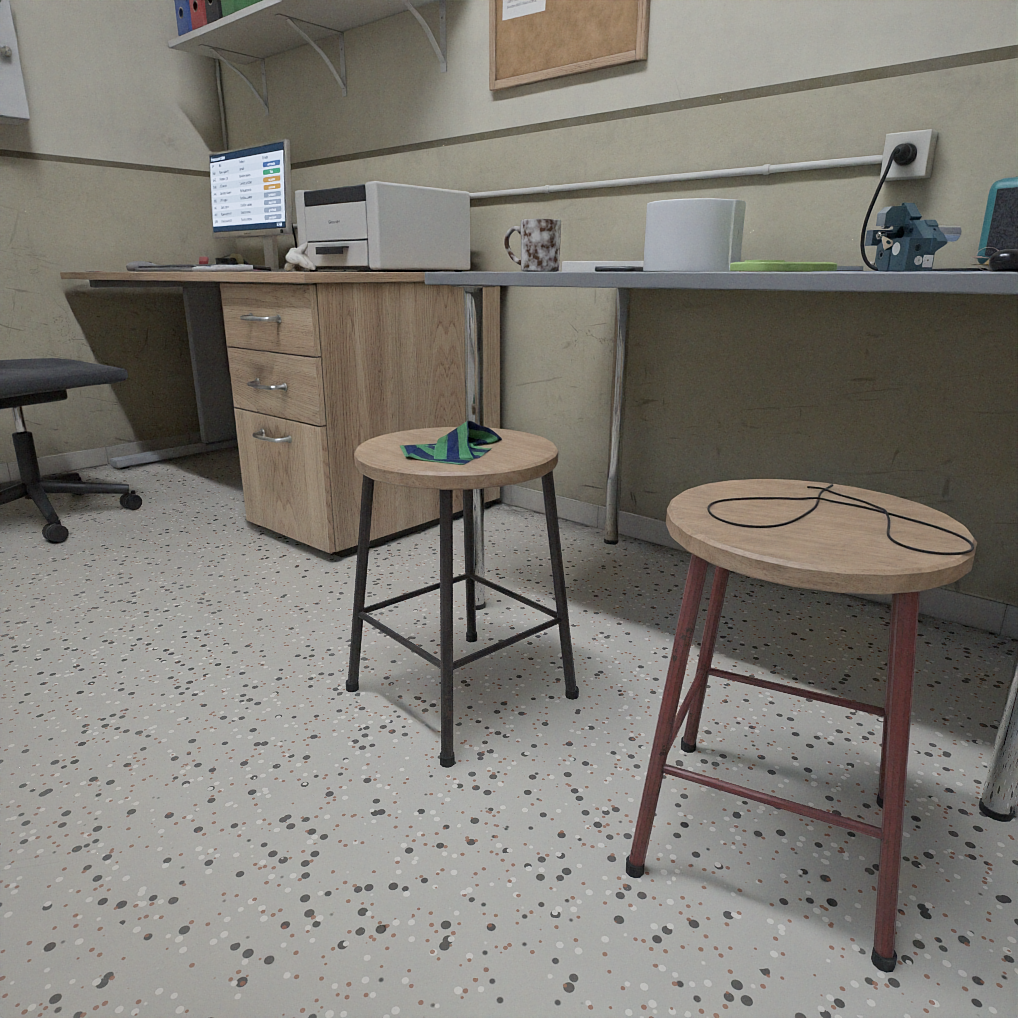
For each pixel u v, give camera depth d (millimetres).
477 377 1491
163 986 779
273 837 984
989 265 870
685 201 1102
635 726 1227
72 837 984
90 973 793
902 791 758
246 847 967
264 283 1844
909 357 1540
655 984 782
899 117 1455
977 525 1528
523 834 990
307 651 1468
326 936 838
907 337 1534
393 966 801
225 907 876
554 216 2039
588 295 2025
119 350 2853
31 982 783
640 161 1835
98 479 2687
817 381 1674
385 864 940
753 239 1696
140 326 2894
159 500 2440
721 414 1847
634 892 898
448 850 963
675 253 1129
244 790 1074
